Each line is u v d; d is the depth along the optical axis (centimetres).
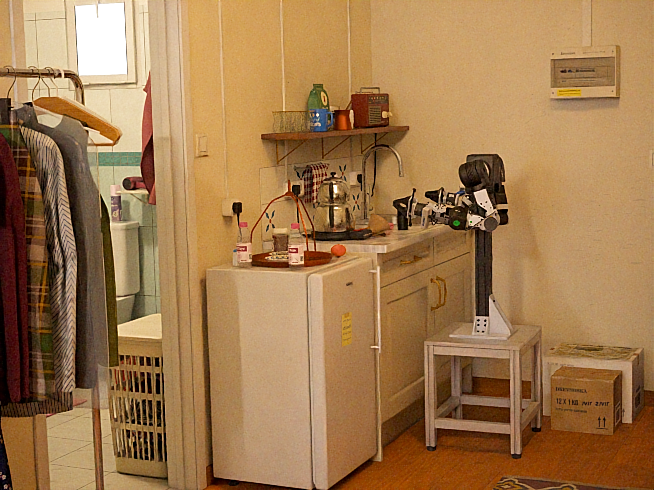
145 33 645.0
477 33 564.7
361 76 578.5
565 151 553.4
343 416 440.9
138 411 472.5
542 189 560.4
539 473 456.0
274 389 433.6
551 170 557.4
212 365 443.9
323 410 426.0
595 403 506.4
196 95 436.8
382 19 584.7
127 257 649.8
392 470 464.4
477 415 542.2
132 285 655.4
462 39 568.3
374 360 467.6
